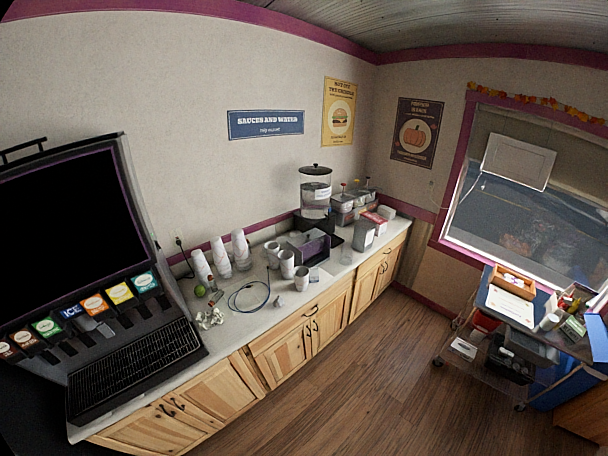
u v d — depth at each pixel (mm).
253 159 1190
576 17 409
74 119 417
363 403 1268
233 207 1211
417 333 1847
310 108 1342
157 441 532
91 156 287
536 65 861
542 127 1012
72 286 306
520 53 885
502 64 1007
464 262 1717
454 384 1373
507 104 1089
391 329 1885
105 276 383
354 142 1853
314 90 1296
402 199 1971
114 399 371
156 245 630
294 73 1127
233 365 807
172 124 762
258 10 756
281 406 1195
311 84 1256
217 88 847
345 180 1976
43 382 273
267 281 1120
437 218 1774
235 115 984
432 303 2100
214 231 1164
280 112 1184
